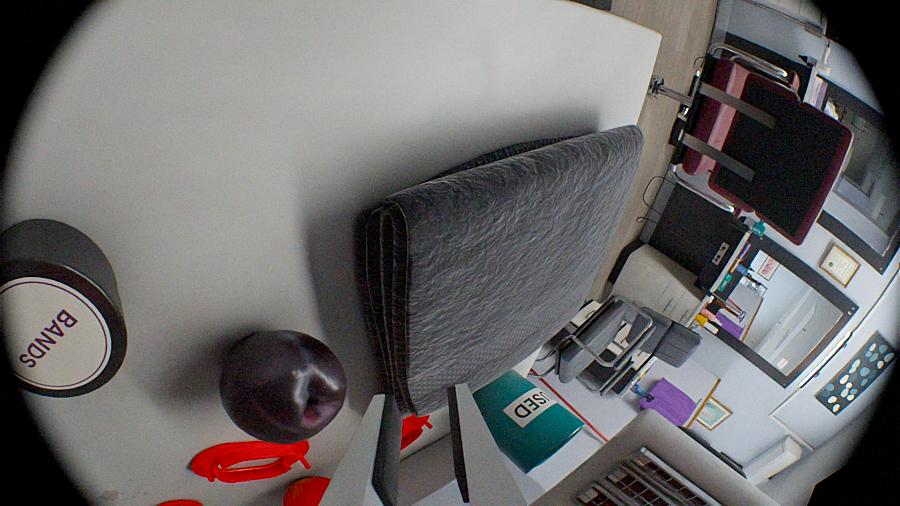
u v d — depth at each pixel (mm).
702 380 3104
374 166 167
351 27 119
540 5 161
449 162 194
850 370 1936
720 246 2644
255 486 265
